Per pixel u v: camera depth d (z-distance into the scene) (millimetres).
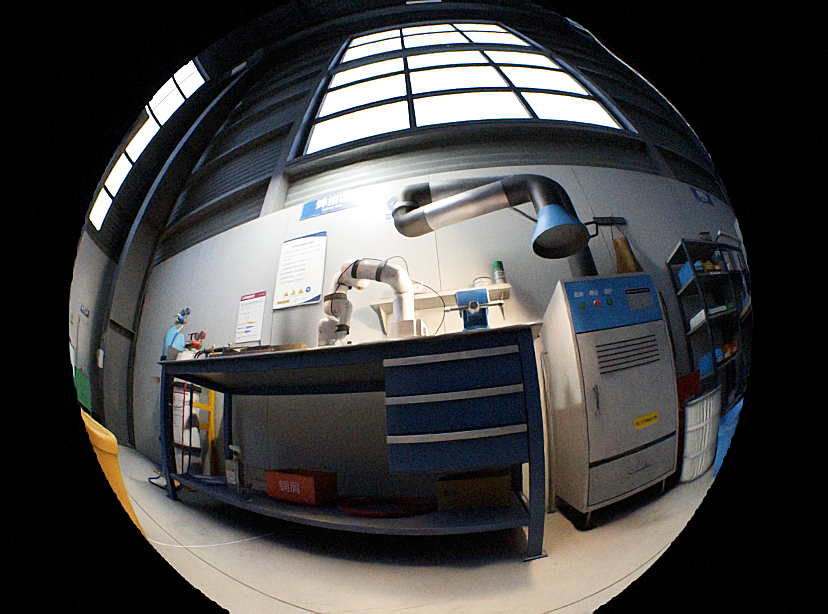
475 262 2020
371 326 2019
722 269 1383
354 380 1730
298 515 1025
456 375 1071
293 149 3067
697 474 645
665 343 1034
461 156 2677
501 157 2571
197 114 4831
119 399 2272
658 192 1901
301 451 1832
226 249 2615
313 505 1236
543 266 1916
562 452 1326
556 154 2467
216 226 3124
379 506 1324
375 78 3688
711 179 1960
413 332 1183
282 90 4443
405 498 1412
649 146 2125
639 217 1873
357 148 2739
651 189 1926
